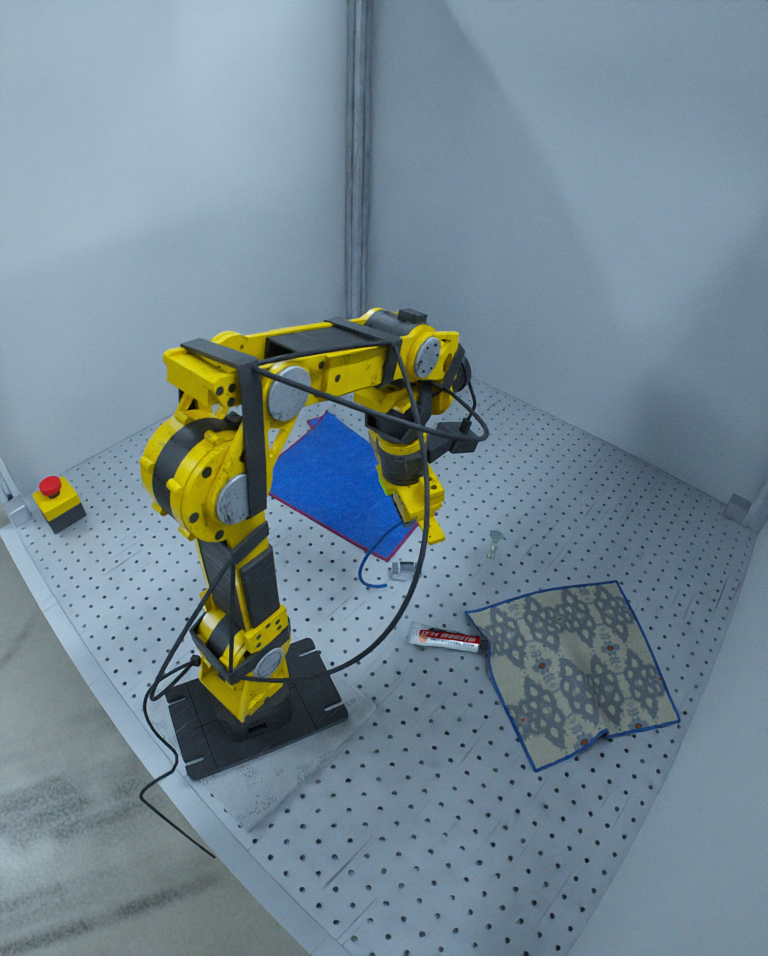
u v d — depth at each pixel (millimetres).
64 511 836
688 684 669
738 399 849
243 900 1051
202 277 1013
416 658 707
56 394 879
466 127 945
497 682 678
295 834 524
